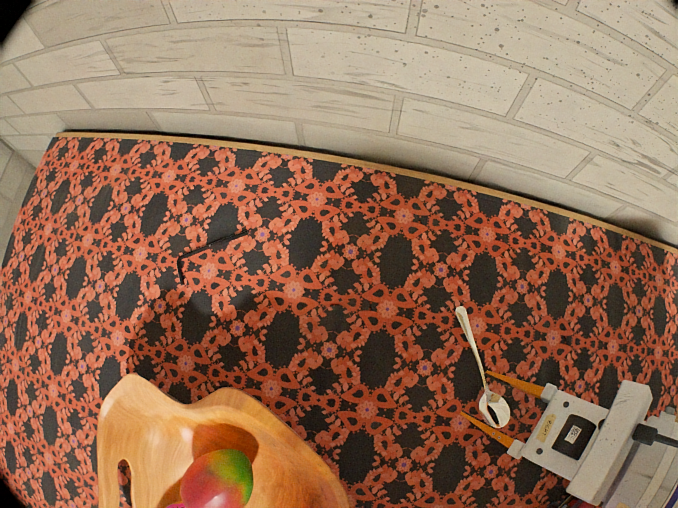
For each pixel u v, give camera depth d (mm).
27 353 358
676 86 195
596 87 245
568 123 303
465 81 296
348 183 431
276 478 315
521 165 397
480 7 213
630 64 203
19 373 348
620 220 437
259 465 325
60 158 446
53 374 354
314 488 263
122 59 317
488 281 401
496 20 220
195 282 395
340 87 343
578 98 267
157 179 432
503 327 386
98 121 456
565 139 327
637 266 410
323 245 409
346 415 359
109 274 395
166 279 395
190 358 371
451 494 333
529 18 207
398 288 397
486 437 352
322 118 400
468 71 283
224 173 434
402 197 427
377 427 356
